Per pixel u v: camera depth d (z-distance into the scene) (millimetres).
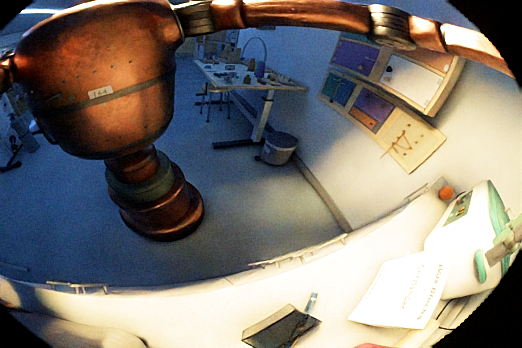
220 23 225
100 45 150
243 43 1850
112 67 198
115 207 1082
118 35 154
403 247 242
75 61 146
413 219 297
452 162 410
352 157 1010
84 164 1312
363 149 914
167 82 338
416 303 74
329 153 1201
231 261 938
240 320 150
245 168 1510
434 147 481
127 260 824
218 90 1634
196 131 1815
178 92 2579
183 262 892
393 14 92
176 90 2644
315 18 170
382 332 91
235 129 1911
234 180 1404
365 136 877
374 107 732
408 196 618
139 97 294
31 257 539
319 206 1302
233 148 1677
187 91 2628
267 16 192
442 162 462
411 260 156
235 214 1189
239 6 175
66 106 205
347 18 145
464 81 219
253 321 149
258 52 1622
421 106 426
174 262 882
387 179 787
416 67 345
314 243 1067
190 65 4285
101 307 120
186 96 2468
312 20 178
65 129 250
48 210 897
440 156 469
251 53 1767
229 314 157
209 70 1276
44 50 91
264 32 1352
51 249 681
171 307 154
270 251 1010
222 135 1807
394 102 612
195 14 198
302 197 1352
